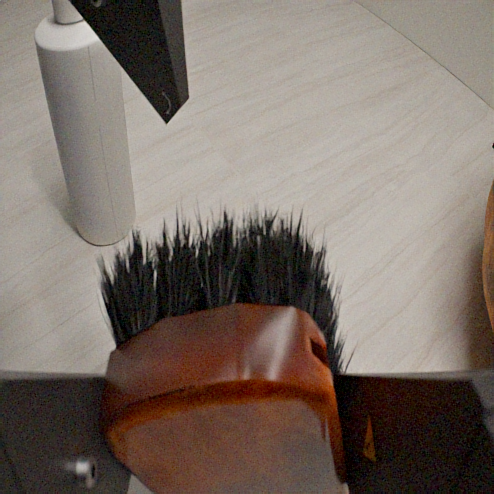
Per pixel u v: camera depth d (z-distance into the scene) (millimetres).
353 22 706
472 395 51
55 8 246
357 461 105
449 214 466
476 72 618
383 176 486
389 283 403
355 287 396
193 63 571
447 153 530
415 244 434
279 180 462
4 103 492
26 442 55
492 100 613
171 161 460
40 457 59
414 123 556
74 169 322
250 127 506
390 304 389
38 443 59
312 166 480
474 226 461
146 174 445
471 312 394
